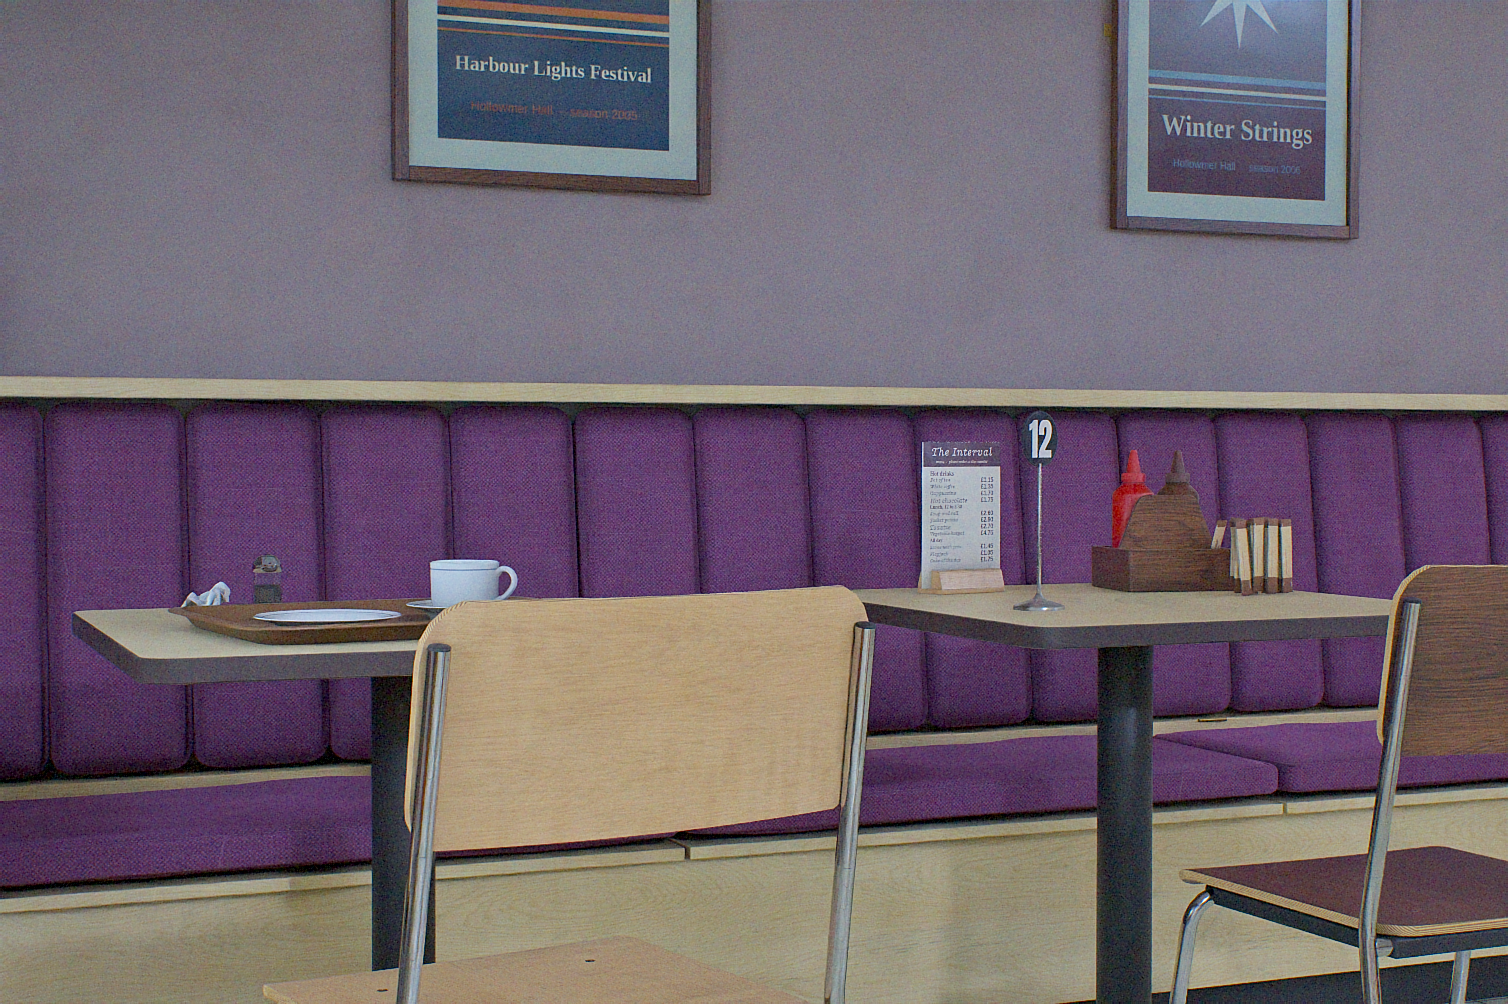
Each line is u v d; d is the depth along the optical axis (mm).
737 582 3739
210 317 3547
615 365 3814
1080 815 3517
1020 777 3470
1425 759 3745
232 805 3165
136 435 3381
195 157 3532
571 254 3779
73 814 3064
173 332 3525
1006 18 4094
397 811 2686
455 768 1806
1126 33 4165
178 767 3461
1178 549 3310
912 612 2958
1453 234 4506
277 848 2996
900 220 4020
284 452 3468
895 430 3884
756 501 3768
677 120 3832
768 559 3766
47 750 3302
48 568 3329
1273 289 4339
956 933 3438
